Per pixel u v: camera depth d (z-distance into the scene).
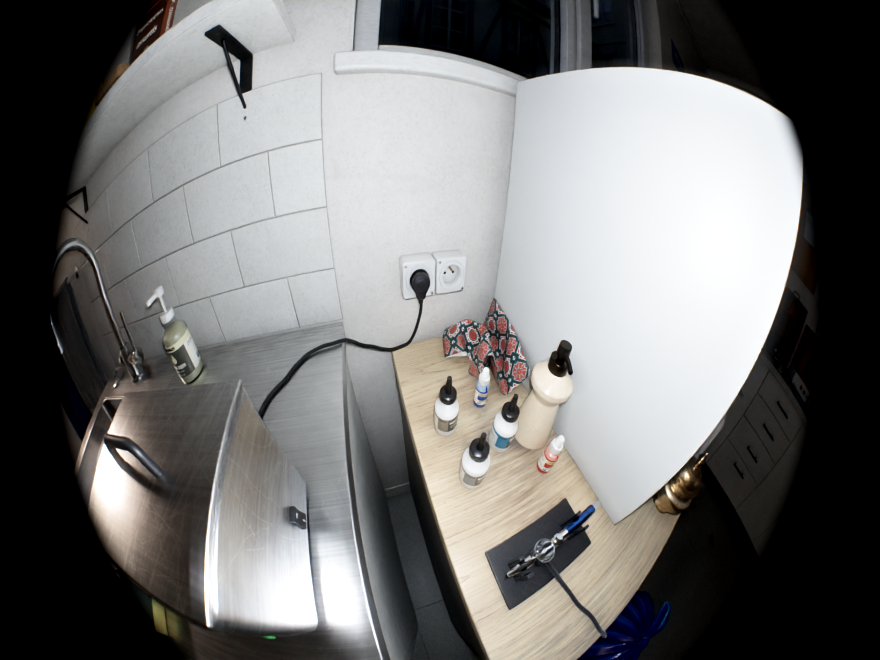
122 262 0.151
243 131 0.228
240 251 0.311
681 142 0.108
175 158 0.173
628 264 0.208
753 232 0.053
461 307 0.559
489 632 0.140
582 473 0.292
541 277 0.366
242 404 0.118
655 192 0.156
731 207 0.073
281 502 0.133
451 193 0.422
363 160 0.340
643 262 0.188
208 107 0.175
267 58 0.191
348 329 0.475
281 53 0.197
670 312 0.160
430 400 0.417
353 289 0.440
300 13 0.172
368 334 0.499
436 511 0.267
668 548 0.475
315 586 0.126
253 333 0.385
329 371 0.346
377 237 0.411
